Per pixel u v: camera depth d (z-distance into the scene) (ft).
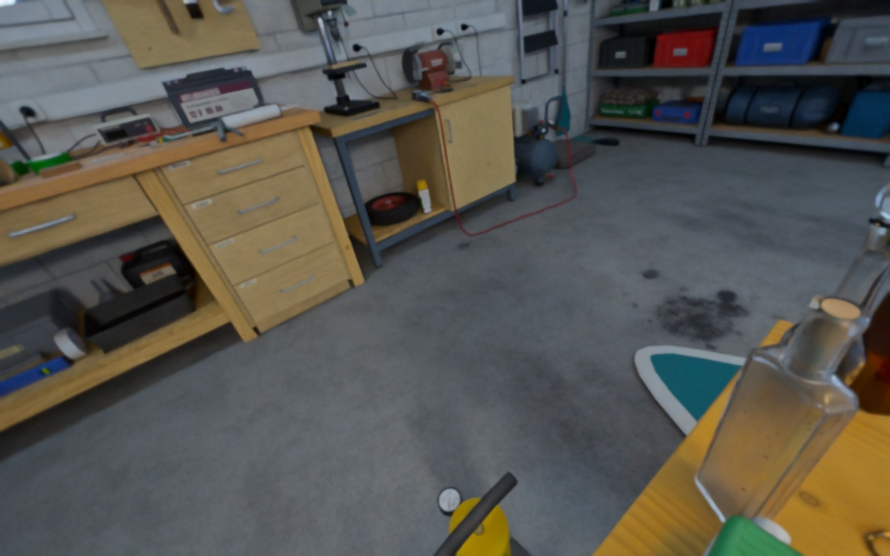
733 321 4.820
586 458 3.667
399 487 3.705
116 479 4.255
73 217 4.053
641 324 5.014
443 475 3.738
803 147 8.914
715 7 8.425
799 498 1.003
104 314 5.553
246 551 3.432
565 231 7.330
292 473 3.996
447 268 6.864
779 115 8.554
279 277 5.813
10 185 3.896
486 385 4.567
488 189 8.157
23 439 4.963
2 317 5.345
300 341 5.776
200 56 5.781
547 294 5.824
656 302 5.318
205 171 4.712
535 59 10.008
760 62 8.359
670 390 4.039
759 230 6.390
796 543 0.927
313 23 6.222
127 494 4.081
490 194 8.346
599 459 3.641
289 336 5.917
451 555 2.015
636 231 6.945
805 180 7.582
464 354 5.043
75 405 5.349
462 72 8.810
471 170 7.660
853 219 6.249
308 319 6.211
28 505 4.150
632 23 11.375
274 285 5.813
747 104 8.952
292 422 4.543
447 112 6.796
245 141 4.736
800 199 7.014
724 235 6.421
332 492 3.764
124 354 5.008
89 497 4.119
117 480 4.242
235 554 3.425
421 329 5.588
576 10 10.235
